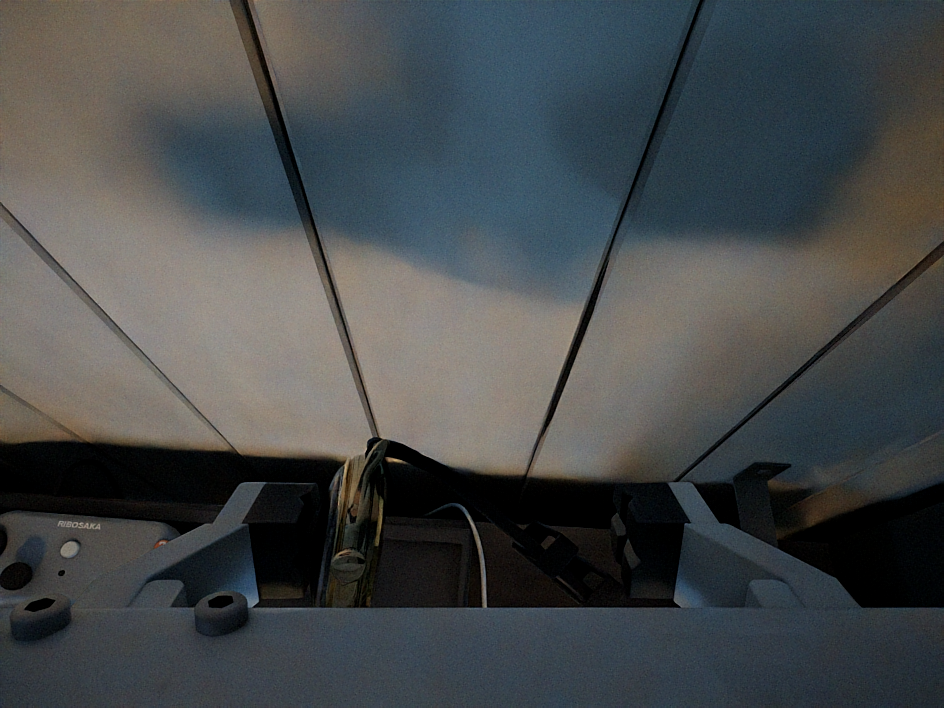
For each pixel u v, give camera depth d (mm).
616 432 401
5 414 439
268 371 349
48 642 74
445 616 79
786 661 71
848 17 150
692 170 196
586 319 281
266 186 214
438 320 289
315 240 243
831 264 235
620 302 266
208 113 187
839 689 68
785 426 377
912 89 166
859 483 468
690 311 269
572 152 193
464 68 169
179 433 454
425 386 356
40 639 74
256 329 306
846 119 176
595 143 190
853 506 524
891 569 474
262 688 68
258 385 367
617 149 191
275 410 402
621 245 231
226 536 108
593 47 161
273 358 334
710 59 161
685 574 114
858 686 68
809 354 297
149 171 211
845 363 303
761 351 297
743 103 173
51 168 212
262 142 197
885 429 372
